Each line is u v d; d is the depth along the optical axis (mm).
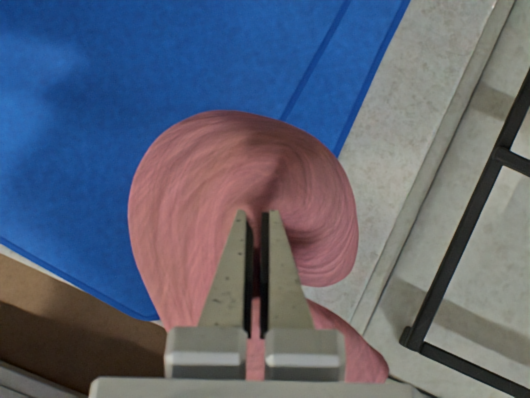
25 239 737
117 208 739
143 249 495
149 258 489
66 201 738
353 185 744
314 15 741
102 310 1632
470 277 794
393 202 744
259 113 740
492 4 751
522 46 800
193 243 416
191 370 279
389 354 790
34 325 1629
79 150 737
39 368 1627
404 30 748
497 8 795
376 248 743
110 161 737
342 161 744
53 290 1632
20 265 1632
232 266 318
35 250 736
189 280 428
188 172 456
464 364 755
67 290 1632
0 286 1630
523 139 798
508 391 755
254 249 339
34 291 1631
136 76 740
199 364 278
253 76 742
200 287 406
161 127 735
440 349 756
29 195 738
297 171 395
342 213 480
